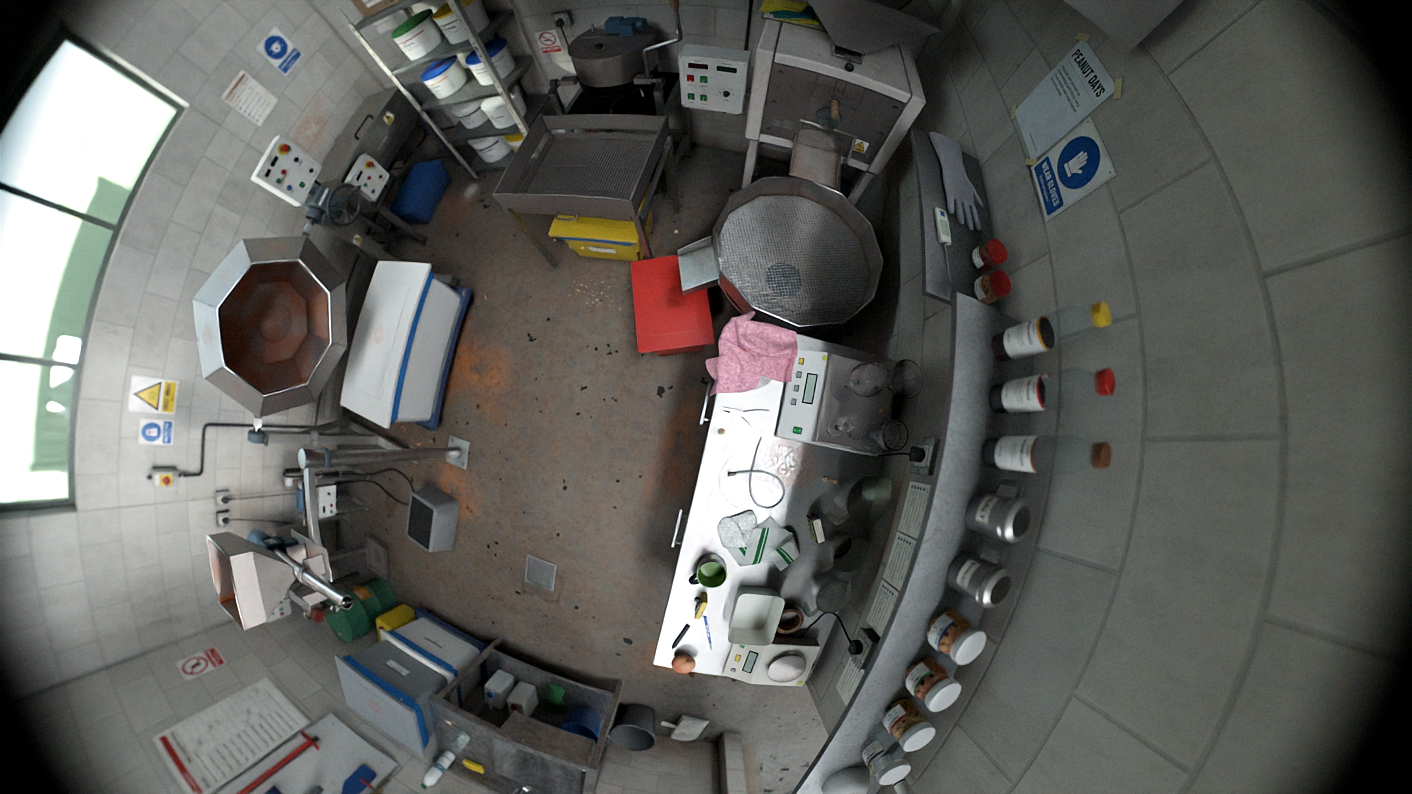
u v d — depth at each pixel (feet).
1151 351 0.806
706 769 4.903
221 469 2.848
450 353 6.452
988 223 2.317
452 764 3.046
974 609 1.620
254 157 2.315
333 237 5.175
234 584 1.165
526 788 3.145
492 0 3.023
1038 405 1.334
